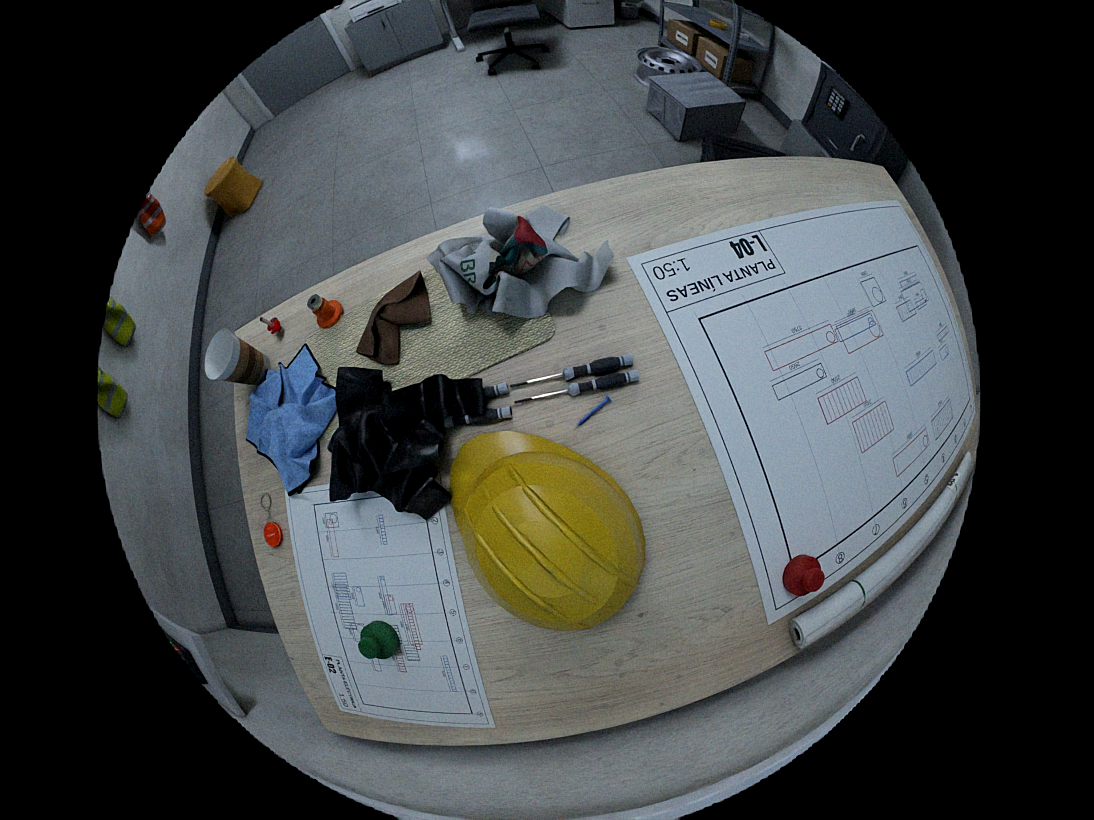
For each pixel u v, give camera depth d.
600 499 0.374
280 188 1.947
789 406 0.463
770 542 0.430
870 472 0.424
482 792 0.299
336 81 2.269
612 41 1.932
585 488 0.378
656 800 0.214
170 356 1.456
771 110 1.622
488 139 1.760
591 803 0.245
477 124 1.803
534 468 0.392
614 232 0.549
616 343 0.512
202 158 1.578
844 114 0.791
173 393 1.450
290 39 1.331
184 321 1.608
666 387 0.492
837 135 0.940
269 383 0.546
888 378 0.446
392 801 0.238
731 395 0.477
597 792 0.269
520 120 1.772
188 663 0.328
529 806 0.256
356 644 0.461
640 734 0.387
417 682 0.440
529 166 1.680
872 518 0.408
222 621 1.256
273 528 0.505
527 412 0.507
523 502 0.356
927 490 0.391
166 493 1.223
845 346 0.467
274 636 1.194
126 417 1.002
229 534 1.474
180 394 1.511
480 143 1.760
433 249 0.580
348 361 0.552
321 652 0.462
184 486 1.385
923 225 0.868
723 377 0.483
